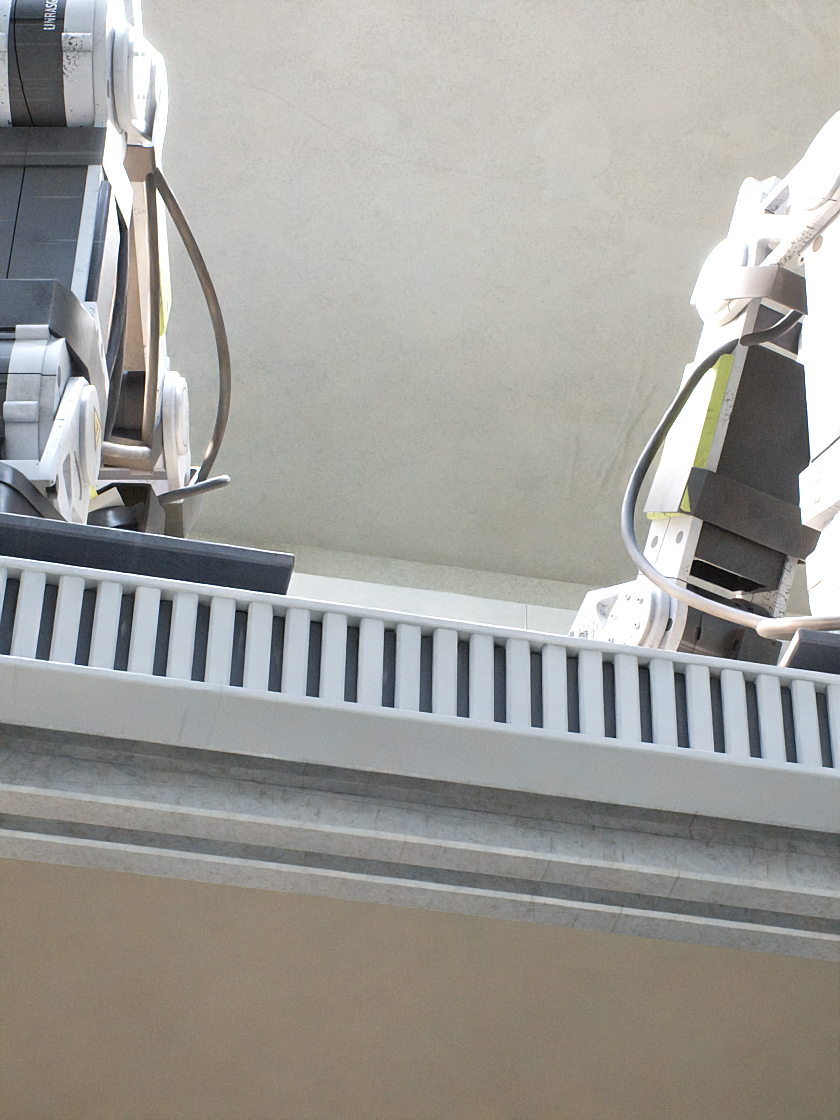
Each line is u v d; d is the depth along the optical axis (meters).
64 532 0.930
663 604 1.305
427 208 2.951
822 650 0.976
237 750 0.909
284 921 1.020
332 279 3.036
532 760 0.897
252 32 2.767
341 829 0.898
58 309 1.111
